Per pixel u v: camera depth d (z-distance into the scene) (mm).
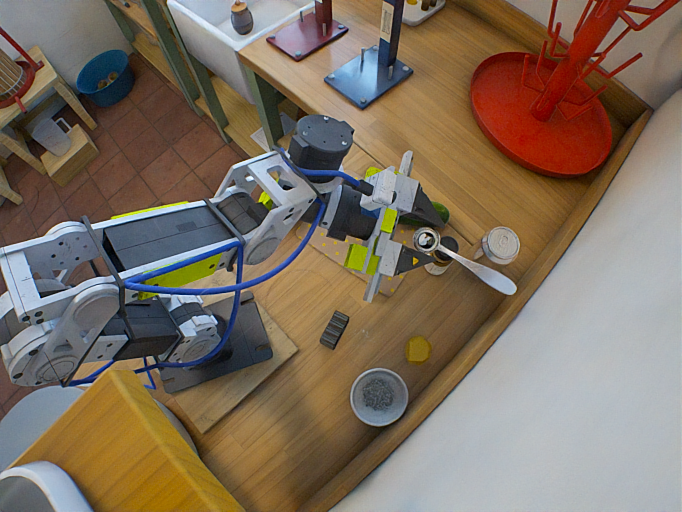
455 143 769
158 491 133
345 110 800
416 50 863
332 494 483
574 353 285
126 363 632
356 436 591
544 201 723
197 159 1820
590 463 160
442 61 850
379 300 665
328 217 437
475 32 891
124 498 132
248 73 945
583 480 154
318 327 651
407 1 925
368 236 453
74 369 286
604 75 586
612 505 126
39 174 1841
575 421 205
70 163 1736
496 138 735
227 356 595
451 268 681
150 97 1979
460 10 924
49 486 116
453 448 344
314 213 435
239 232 372
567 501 151
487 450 280
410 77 832
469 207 720
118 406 145
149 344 377
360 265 442
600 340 259
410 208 458
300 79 834
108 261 258
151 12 1231
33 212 1759
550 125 780
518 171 746
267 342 623
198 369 596
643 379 173
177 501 132
